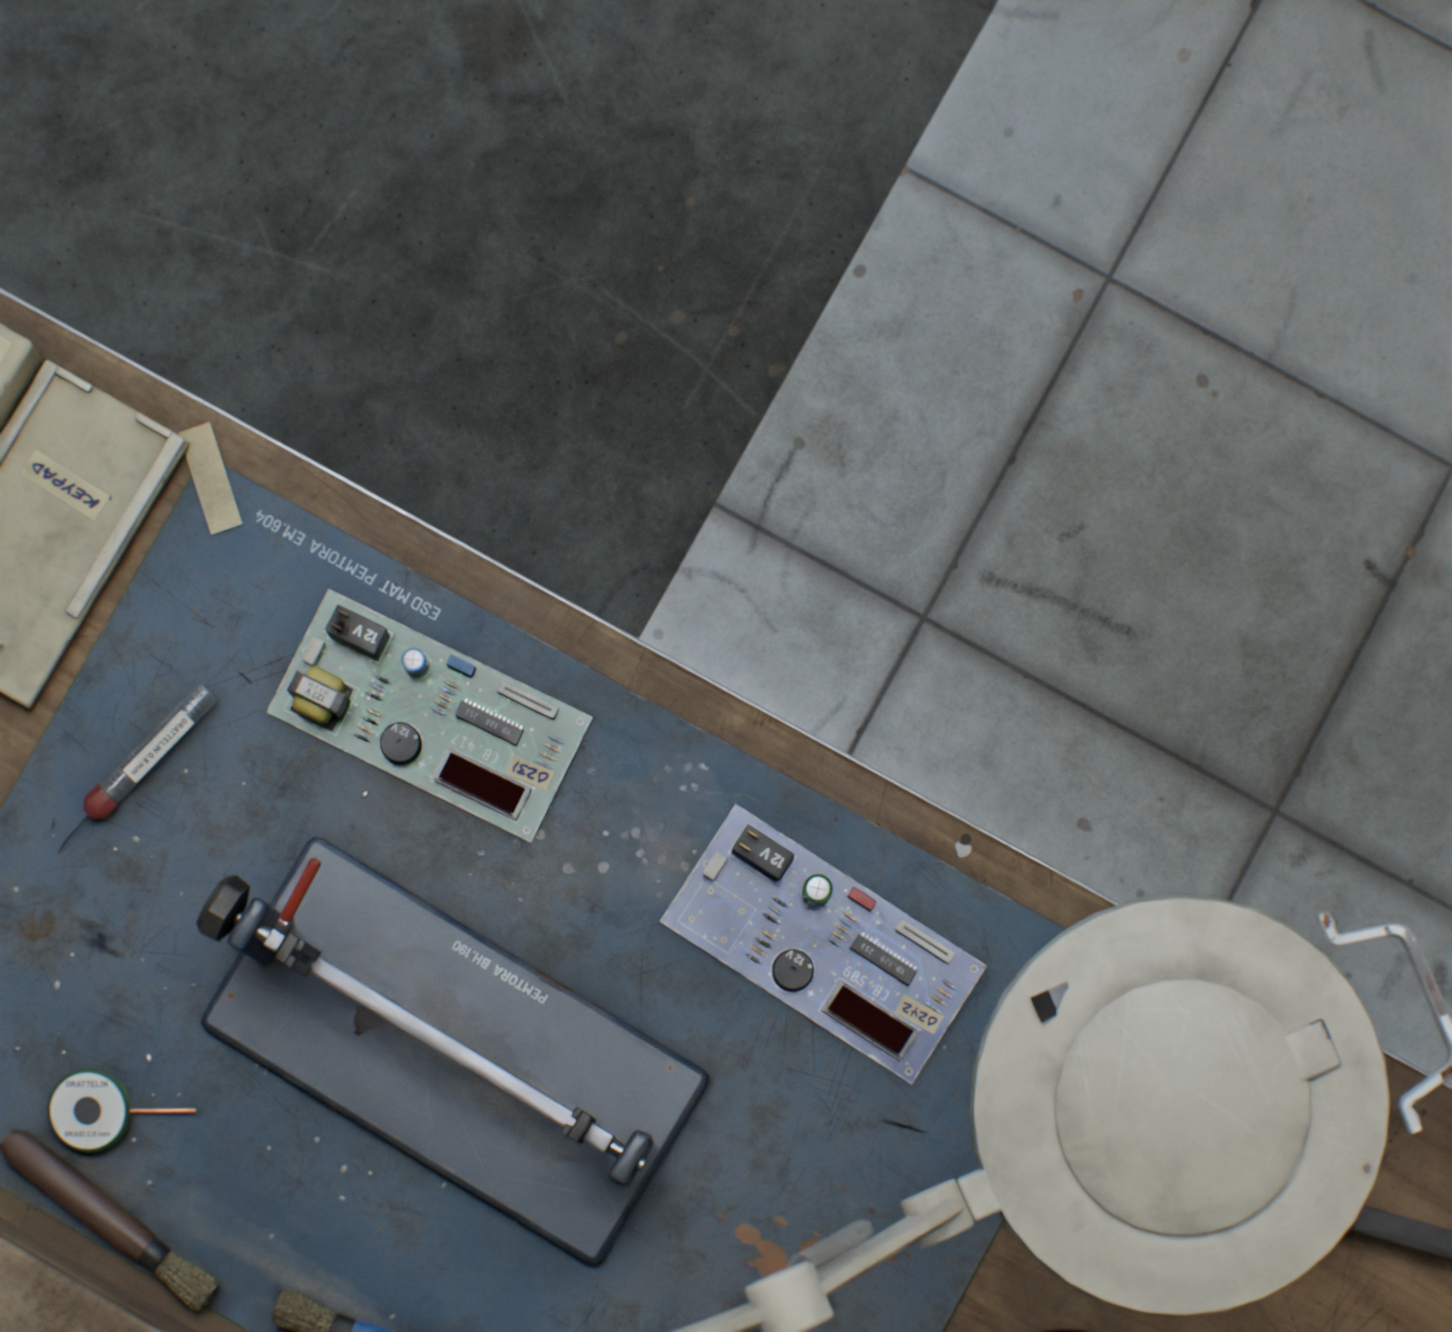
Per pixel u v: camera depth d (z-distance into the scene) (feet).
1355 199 9.174
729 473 9.045
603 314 9.104
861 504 9.036
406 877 6.048
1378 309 9.129
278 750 6.079
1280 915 8.888
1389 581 9.021
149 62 9.197
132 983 6.015
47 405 6.133
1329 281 9.139
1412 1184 5.992
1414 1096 4.396
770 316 9.108
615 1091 5.961
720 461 9.049
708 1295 5.946
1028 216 9.156
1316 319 9.123
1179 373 9.097
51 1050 5.996
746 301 9.113
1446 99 9.219
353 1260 5.949
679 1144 5.984
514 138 9.174
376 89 9.190
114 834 6.054
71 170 9.150
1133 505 9.043
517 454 9.047
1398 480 9.061
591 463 9.045
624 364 9.085
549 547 9.011
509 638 6.112
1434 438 9.079
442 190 9.150
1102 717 8.960
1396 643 8.996
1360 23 9.248
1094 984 4.412
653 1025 6.015
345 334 9.090
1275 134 9.198
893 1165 5.983
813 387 9.081
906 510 9.035
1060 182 9.171
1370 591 9.016
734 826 6.057
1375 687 8.979
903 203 9.157
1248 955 4.404
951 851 6.071
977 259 9.137
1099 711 8.962
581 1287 5.946
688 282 9.119
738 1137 5.987
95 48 9.202
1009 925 6.046
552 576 9.000
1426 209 9.172
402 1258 5.950
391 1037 5.971
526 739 6.076
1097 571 9.016
